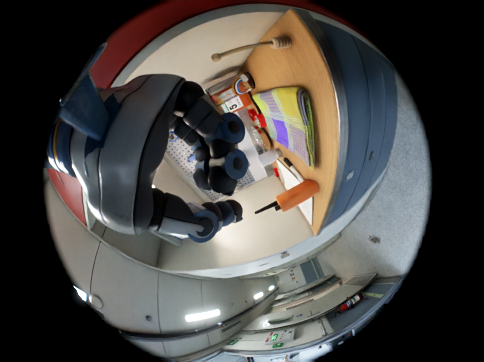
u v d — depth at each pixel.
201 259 0.580
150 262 0.615
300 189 0.251
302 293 1.785
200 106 0.053
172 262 0.635
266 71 0.160
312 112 0.133
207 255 0.588
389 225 0.263
